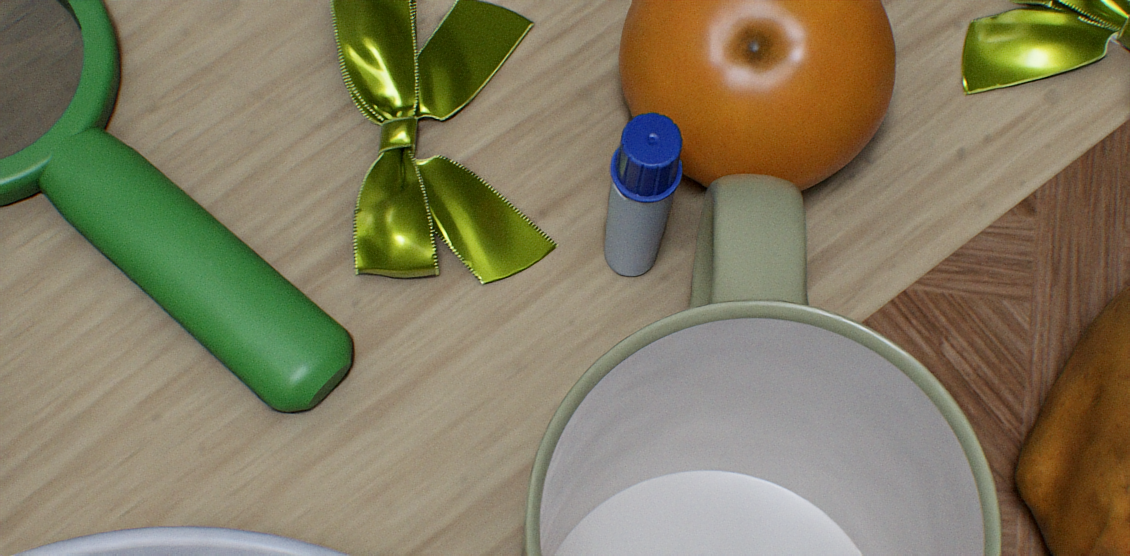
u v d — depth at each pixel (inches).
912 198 26.01
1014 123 26.36
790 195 21.75
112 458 24.67
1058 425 23.49
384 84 25.87
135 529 18.83
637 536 24.46
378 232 25.16
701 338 20.77
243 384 24.99
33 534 24.37
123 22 26.32
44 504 24.48
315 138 25.96
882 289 25.65
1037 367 25.36
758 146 24.06
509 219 25.67
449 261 25.55
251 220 25.61
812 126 23.98
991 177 26.14
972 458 20.03
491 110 26.15
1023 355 25.40
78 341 25.08
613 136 26.11
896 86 26.46
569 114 26.18
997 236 25.85
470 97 26.10
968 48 26.63
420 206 25.26
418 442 24.86
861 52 24.01
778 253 21.23
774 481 24.65
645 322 25.41
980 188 26.09
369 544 24.48
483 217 25.56
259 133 25.95
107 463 24.65
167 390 24.94
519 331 25.32
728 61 23.83
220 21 26.38
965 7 26.82
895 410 21.10
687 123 24.14
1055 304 25.61
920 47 26.63
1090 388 23.26
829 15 23.86
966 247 25.79
